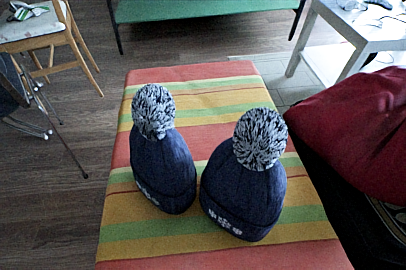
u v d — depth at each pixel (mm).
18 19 1132
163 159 369
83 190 1074
